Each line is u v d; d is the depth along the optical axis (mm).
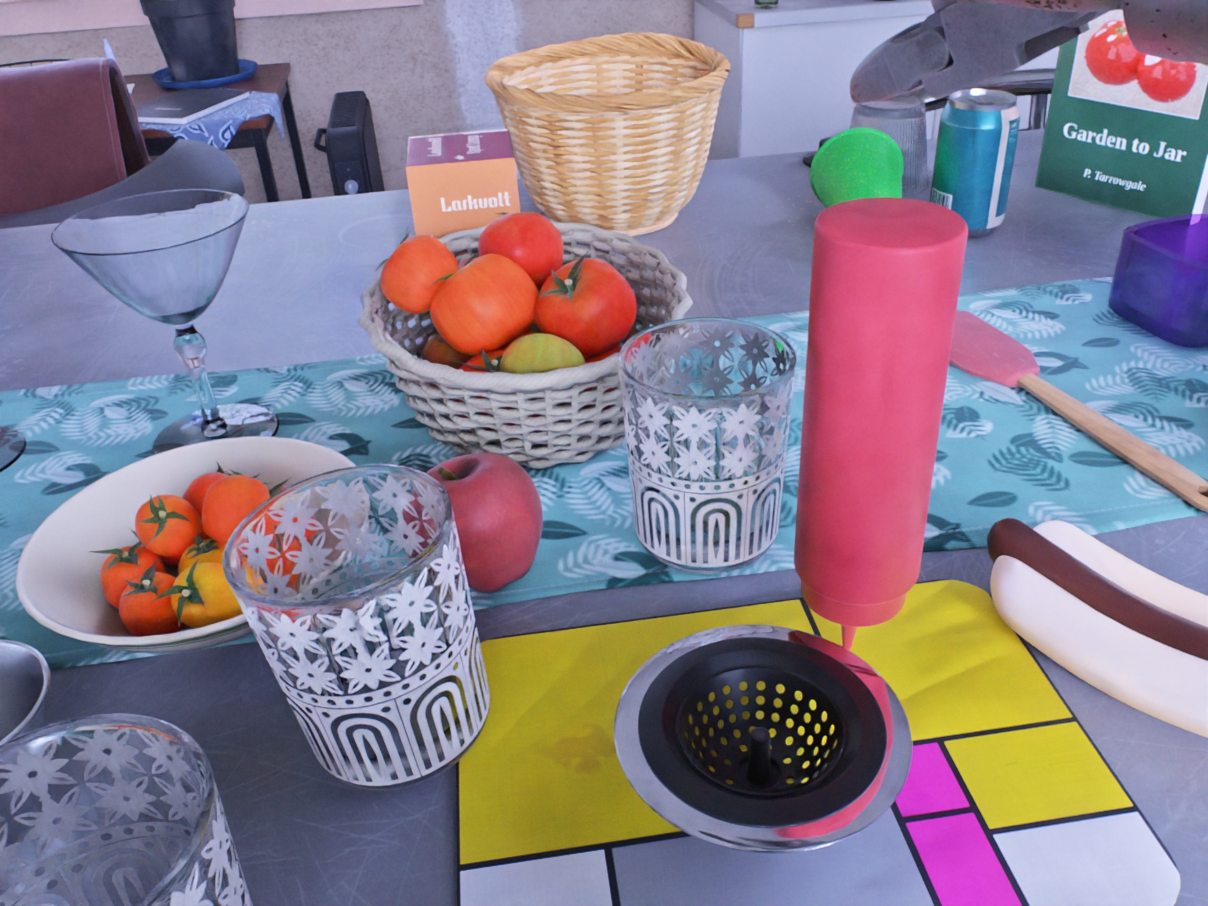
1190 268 829
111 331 805
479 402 564
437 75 2590
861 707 396
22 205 1825
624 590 518
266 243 958
